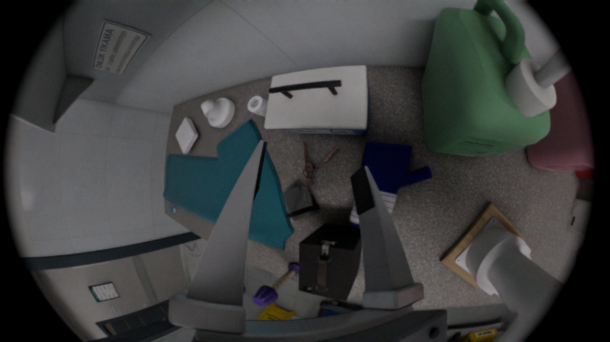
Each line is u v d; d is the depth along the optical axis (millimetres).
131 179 744
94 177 529
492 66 72
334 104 283
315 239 293
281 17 214
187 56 322
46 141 228
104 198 584
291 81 321
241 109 507
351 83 270
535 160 141
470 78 94
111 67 258
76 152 417
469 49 84
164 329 710
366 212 101
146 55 271
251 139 471
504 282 93
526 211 166
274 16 212
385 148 304
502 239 151
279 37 277
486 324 468
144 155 810
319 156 397
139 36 186
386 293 63
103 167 578
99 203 553
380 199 99
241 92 511
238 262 53
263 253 464
